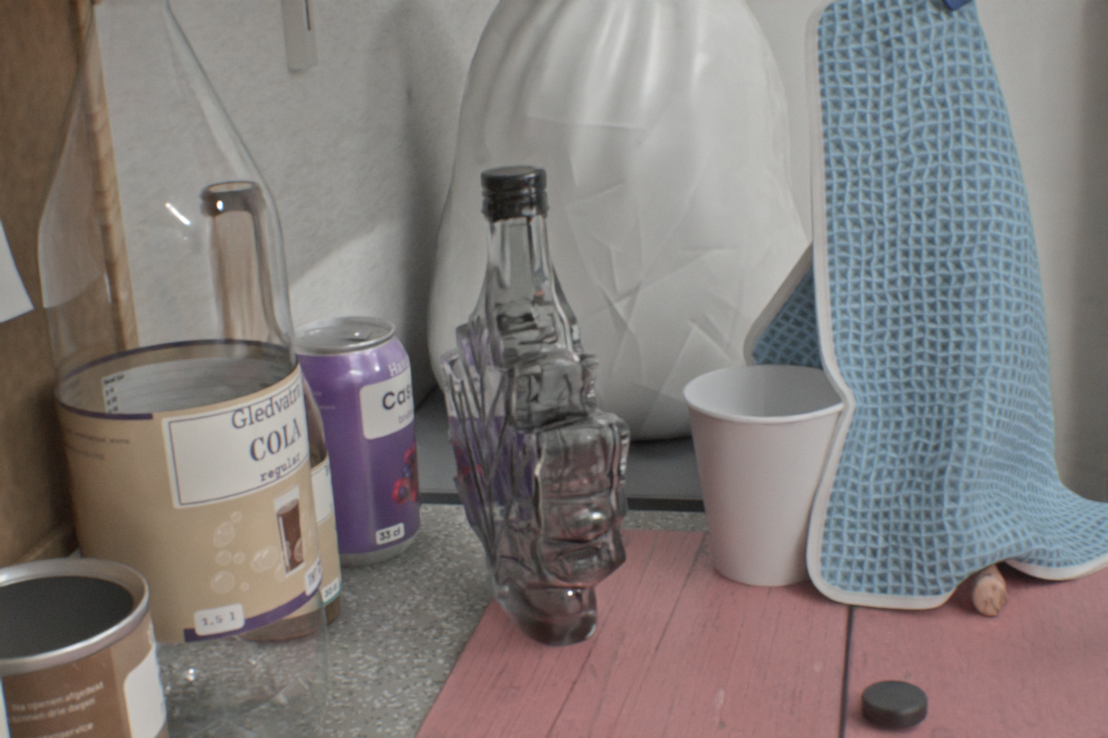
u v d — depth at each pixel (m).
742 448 0.707
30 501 0.594
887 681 0.623
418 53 1.095
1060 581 0.721
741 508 0.721
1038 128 1.719
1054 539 0.725
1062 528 0.761
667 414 0.926
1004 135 0.698
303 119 0.887
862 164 0.699
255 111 0.820
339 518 0.770
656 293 0.901
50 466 0.608
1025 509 0.755
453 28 1.179
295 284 0.878
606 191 0.906
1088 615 0.688
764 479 0.710
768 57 0.978
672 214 0.900
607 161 0.906
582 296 0.911
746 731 0.613
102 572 0.535
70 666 0.476
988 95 0.692
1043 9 1.680
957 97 0.690
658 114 0.907
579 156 0.911
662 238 0.899
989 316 0.698
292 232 0.873
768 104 0.956
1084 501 0.802
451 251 1.006
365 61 0.988
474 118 0.972
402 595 0.751
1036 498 0.774
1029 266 0.711
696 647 0.682
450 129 1.175
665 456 0.936
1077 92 1.699
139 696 0.500
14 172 0.580
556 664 0.674
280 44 0.852
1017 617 0.690
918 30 0.683
